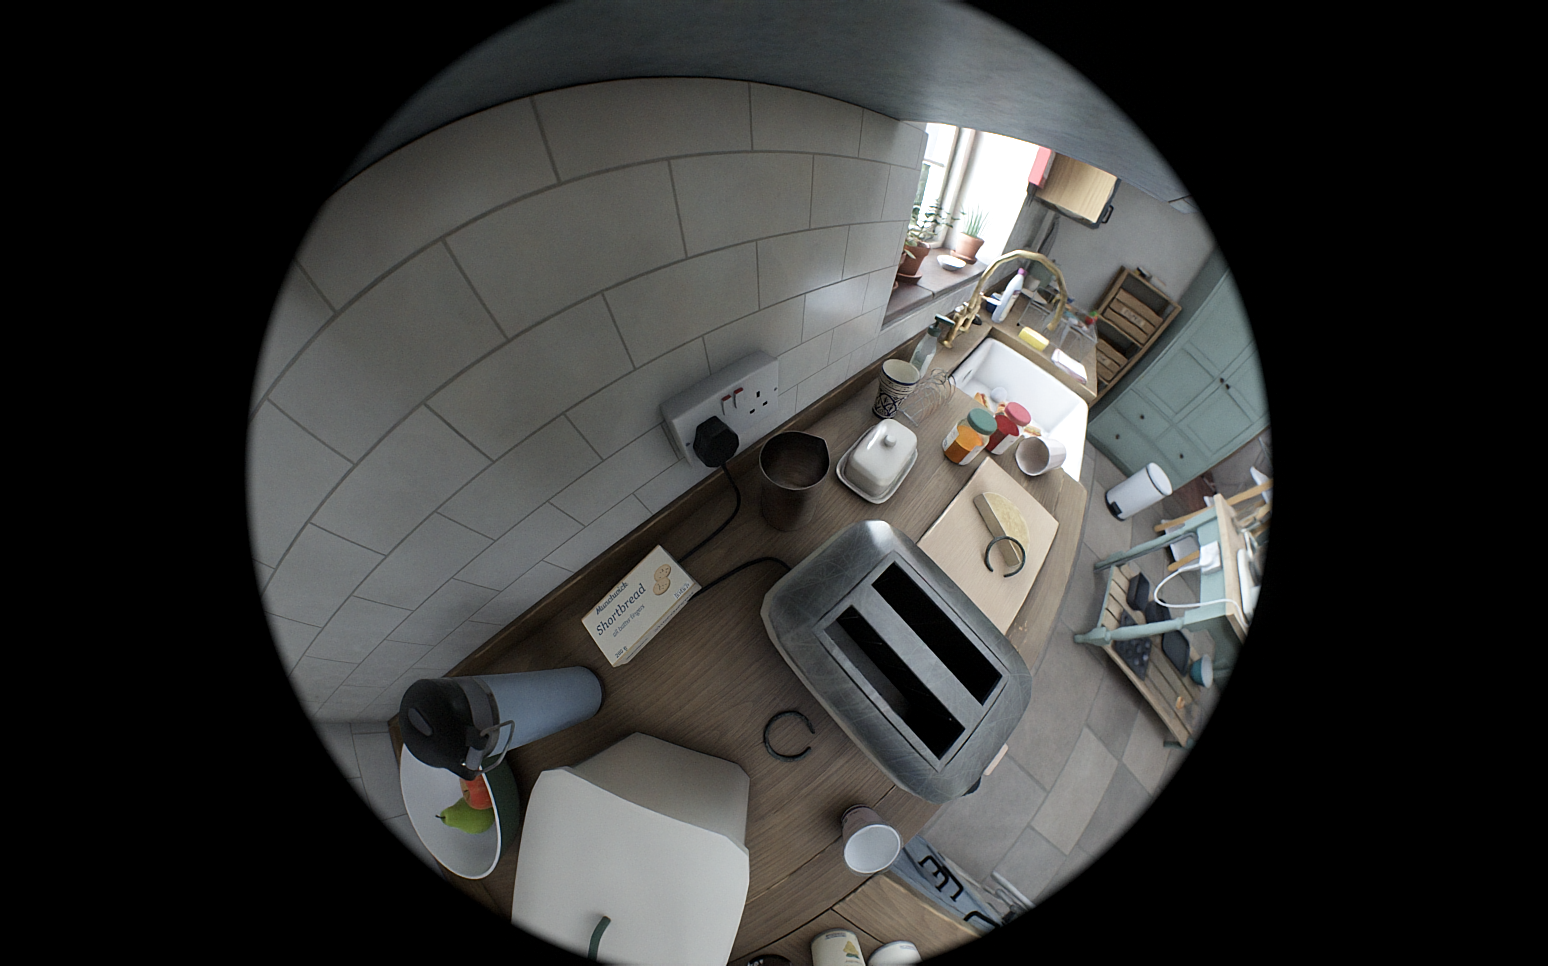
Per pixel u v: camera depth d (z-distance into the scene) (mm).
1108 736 579
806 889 158
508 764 213
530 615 322
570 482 258
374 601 134
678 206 155
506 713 153
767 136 144
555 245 124
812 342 385
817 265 283
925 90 86
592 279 156
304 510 66
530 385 173
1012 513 384
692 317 234
